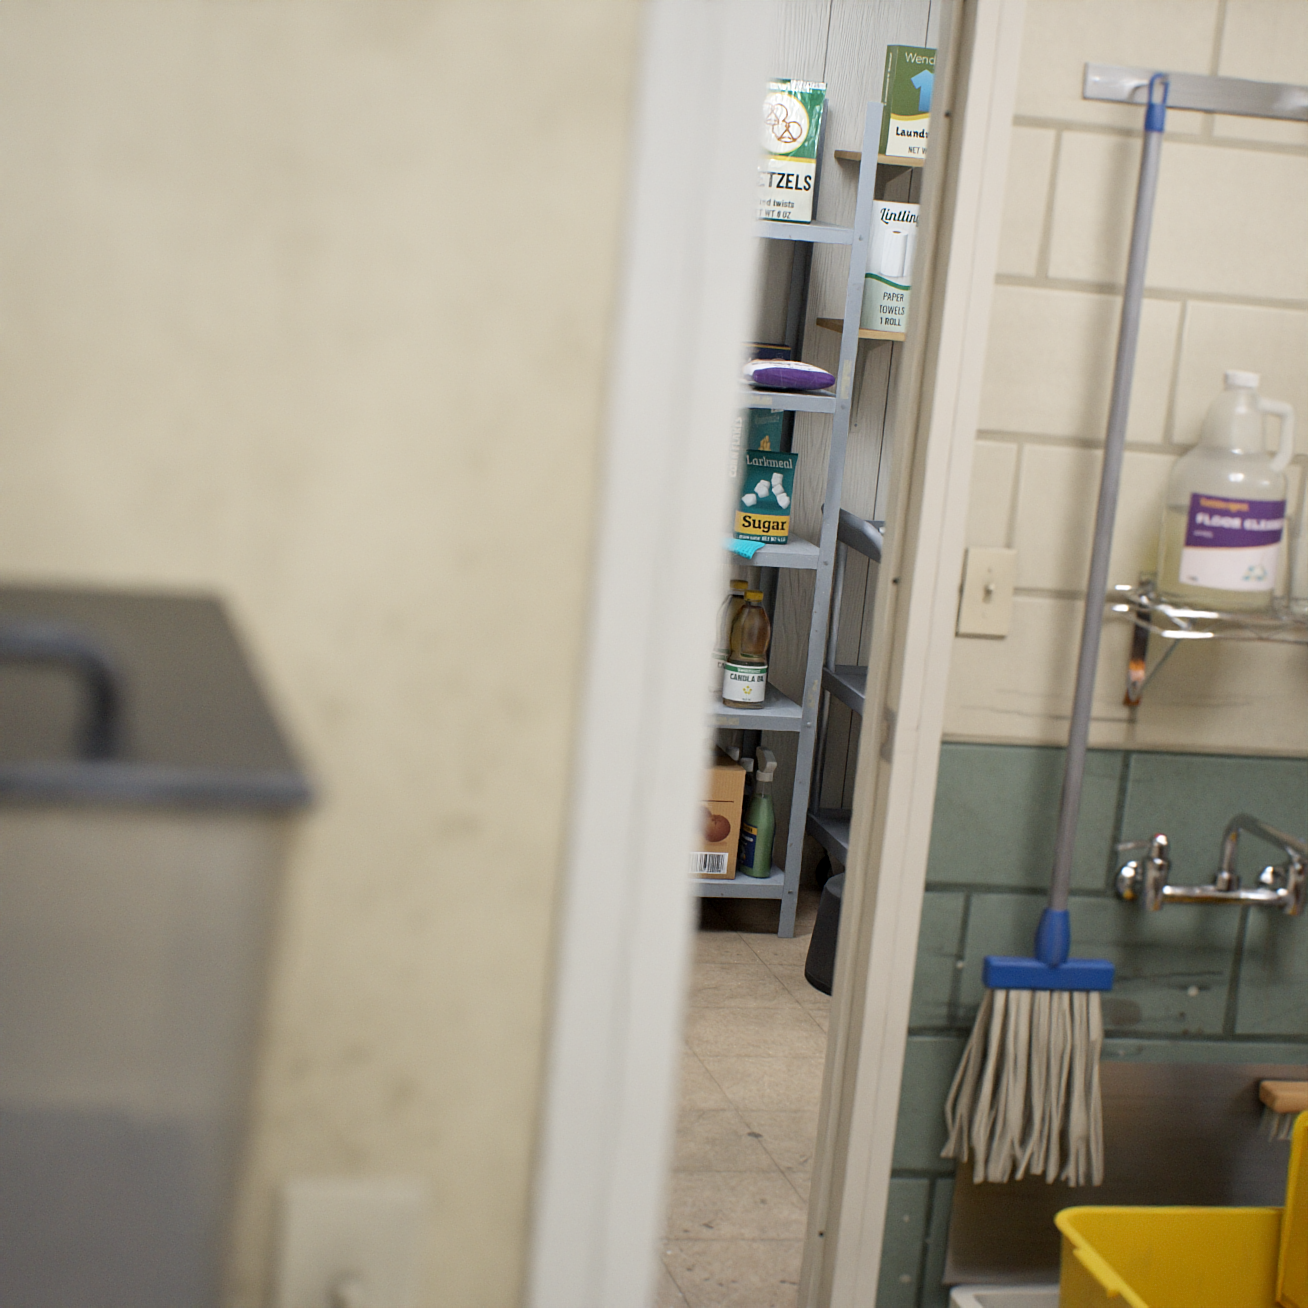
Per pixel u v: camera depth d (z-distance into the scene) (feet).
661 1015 4.644
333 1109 4.590
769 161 20.448
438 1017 4.600
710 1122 17.381
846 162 21.964
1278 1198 13.430
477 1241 4.690
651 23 4.331
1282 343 12.655
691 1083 18.046
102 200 4.237
